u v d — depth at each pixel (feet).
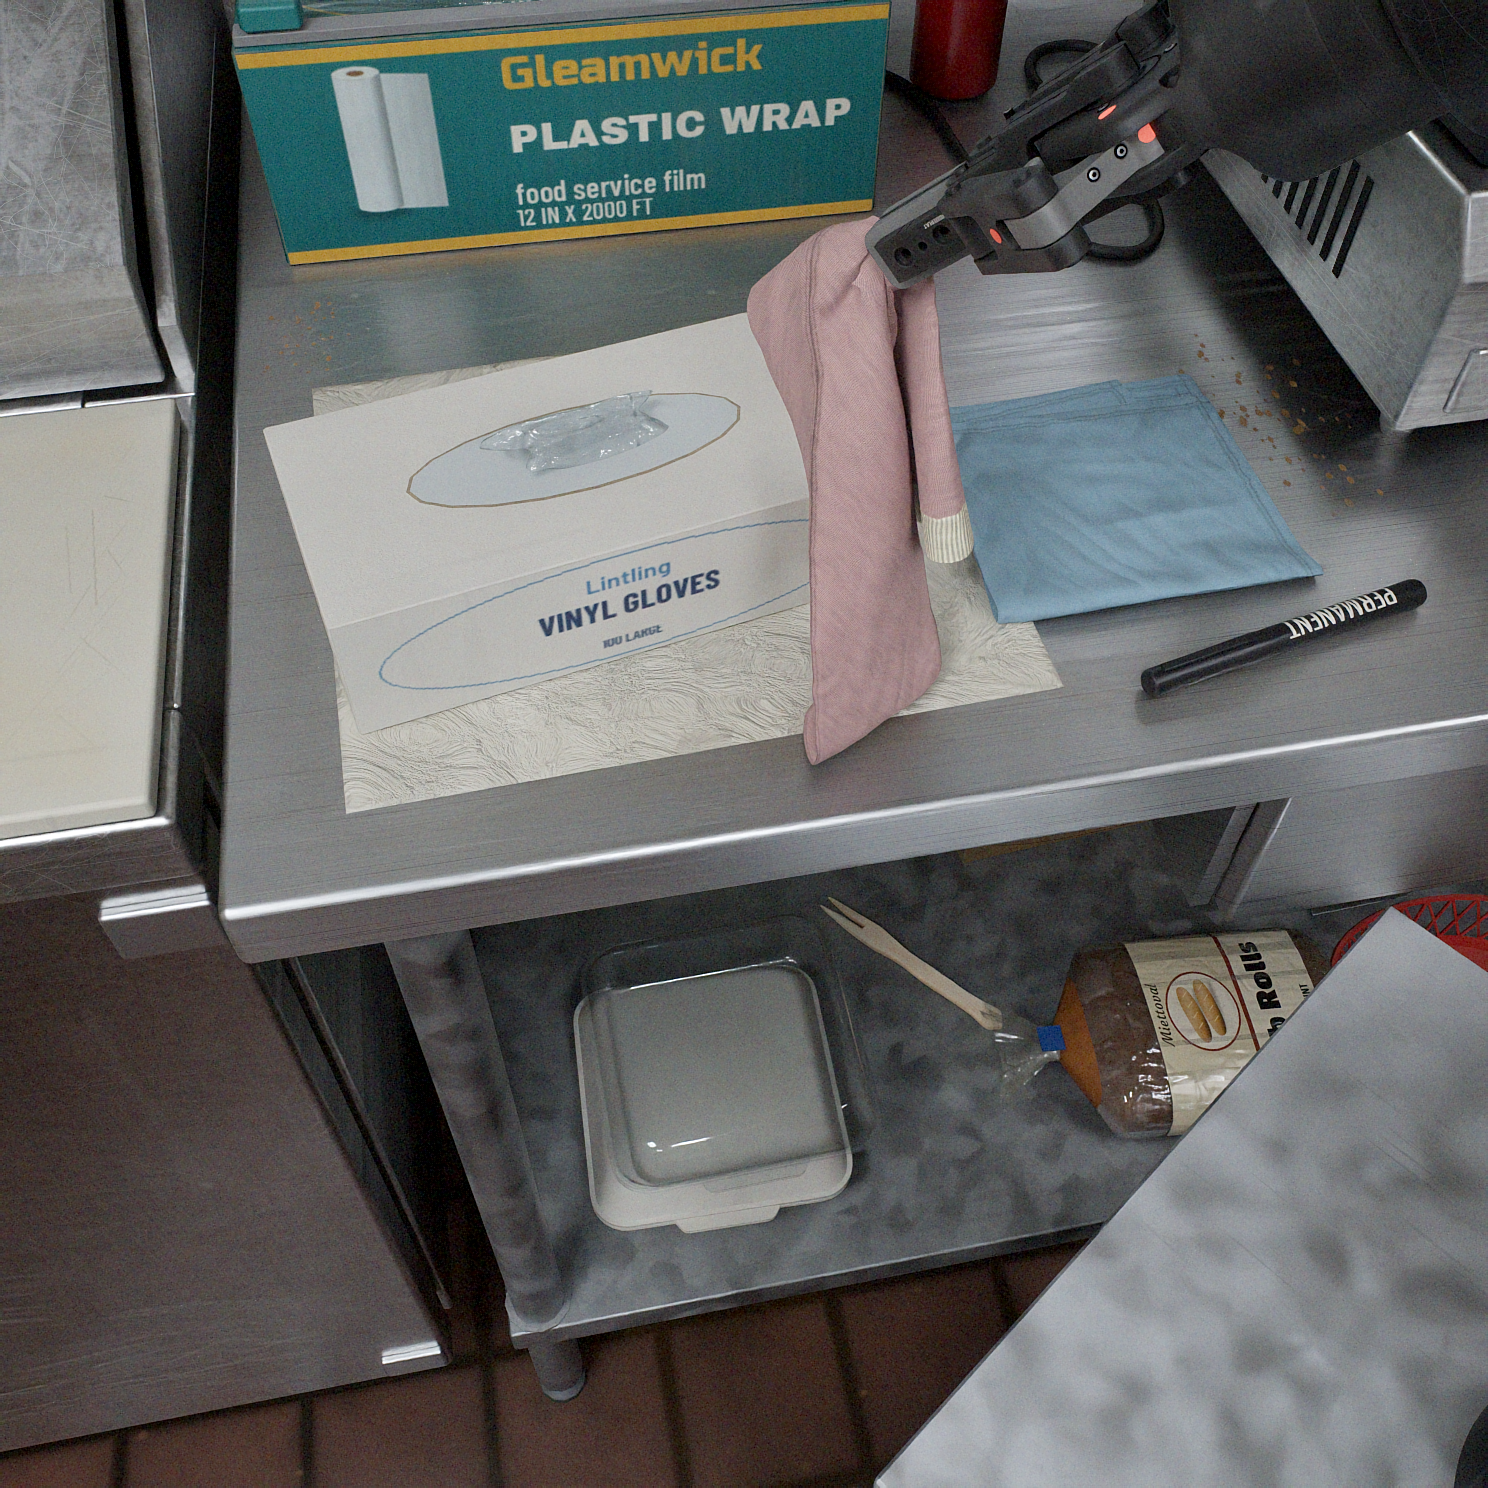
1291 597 2.153
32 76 2.319
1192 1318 2.090
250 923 1.825
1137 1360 2.054
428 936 2.197
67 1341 3.255
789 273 1.612
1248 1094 2.302
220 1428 4.222
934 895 4.501
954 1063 4.155
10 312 2.270
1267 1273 2.130
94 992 2.211
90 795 1.845
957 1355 4.358
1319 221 2.335
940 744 1.979
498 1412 4.252
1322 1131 2.265
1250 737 1.990
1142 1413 2.011
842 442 1.657
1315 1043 2.357
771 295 1.646
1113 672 2.061
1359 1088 2.309
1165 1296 2.108
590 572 1.914
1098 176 1.230
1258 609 2.137
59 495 2.186
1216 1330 2.080
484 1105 2.707
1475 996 2.411
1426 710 2.021
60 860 1.892
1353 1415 2.011
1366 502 2.280
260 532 2.224
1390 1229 2.171
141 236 2.677
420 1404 4.265
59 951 2.113
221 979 2.250
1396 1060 2.339
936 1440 1.988
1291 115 1.159
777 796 1.924
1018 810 1.960
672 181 2.646
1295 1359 2.056
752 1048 3.909
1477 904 4.315
